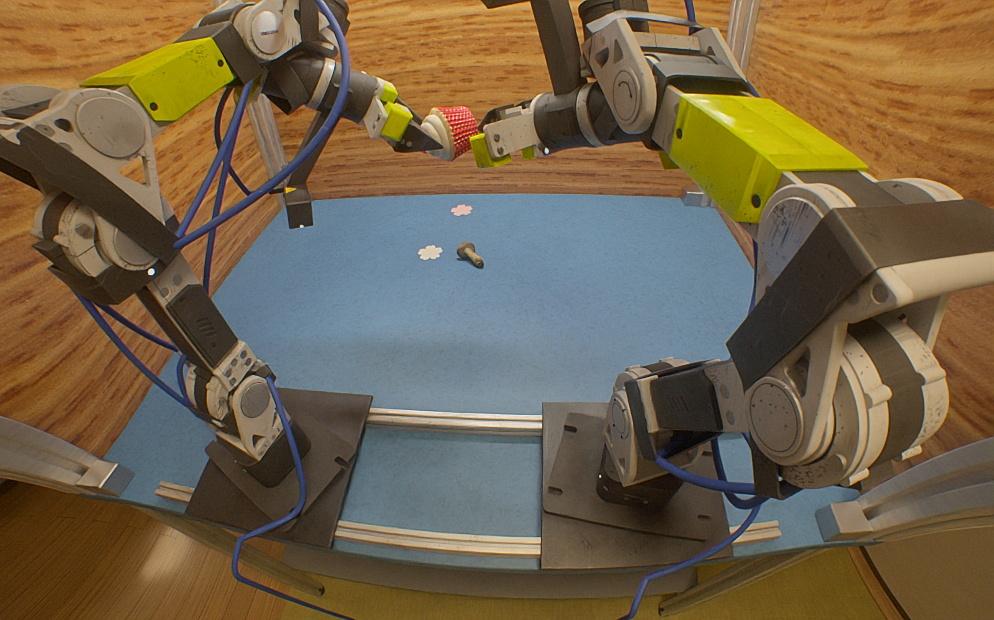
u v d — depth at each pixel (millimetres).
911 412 122
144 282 245
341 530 403
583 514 398
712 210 894
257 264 806
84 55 439
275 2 274
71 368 434
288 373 592
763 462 172
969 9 305
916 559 836
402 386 571
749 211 163
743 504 211
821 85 468
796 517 391
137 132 211
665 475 366
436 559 398
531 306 681
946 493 279
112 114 195
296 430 432
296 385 575
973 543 744
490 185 954
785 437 148
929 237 106
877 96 376
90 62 445
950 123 308
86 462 420
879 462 130
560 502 409
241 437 364
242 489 417
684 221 859
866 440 121
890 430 121
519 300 692
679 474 254
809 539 370
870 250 102
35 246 204
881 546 918
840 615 875
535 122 353
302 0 292
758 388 164
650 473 361
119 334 509
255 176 858
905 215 112
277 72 333
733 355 183
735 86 217
